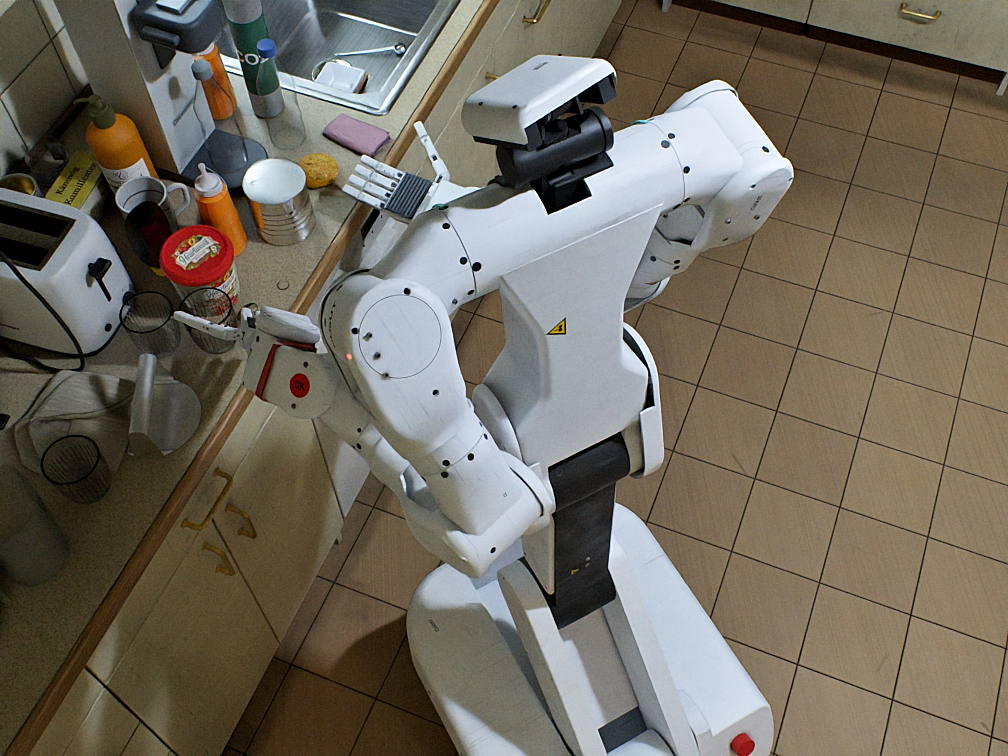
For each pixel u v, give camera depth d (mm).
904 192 3145
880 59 3438
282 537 2144
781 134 3269
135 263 1869
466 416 1134
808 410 2759
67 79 2019
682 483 2650
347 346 1049
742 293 2955
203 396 1727
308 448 2123
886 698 2374
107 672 1644
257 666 2246
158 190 1868
